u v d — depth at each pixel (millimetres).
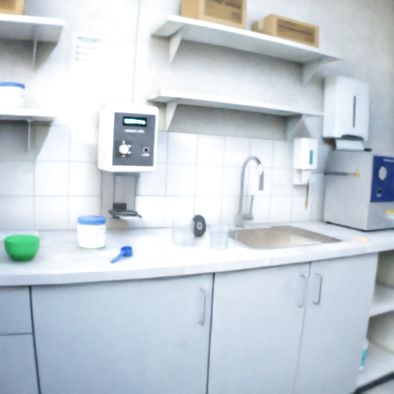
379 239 1731
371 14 2319
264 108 1826
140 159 1497
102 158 1547
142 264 1202
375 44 2354
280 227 1940
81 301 1113
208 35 1700
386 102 2442
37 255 1211
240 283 1349
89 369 1141
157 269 1187
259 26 1834
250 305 1379
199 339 1303
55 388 1097
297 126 2126
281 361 1481
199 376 1320
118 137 1451
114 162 1454
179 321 1262
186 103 1793
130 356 1198
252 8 1930
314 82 2151
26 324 1045
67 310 1096
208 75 1864
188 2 1652
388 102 2451
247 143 1985
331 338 1594
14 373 1038
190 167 1863
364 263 1628
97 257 1247
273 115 2049
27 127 1524
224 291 1324
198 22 1558
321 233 1838
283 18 1759
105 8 1612
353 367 1696
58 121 1587
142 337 1210
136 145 1484
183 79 1811
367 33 2314
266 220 2086
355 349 1681
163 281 1222
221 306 1326
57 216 1618
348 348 1657
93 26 1600
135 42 1691
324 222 2193
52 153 1582
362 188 1913
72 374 1118
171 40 1739
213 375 1346
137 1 1670
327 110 2152
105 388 1170
